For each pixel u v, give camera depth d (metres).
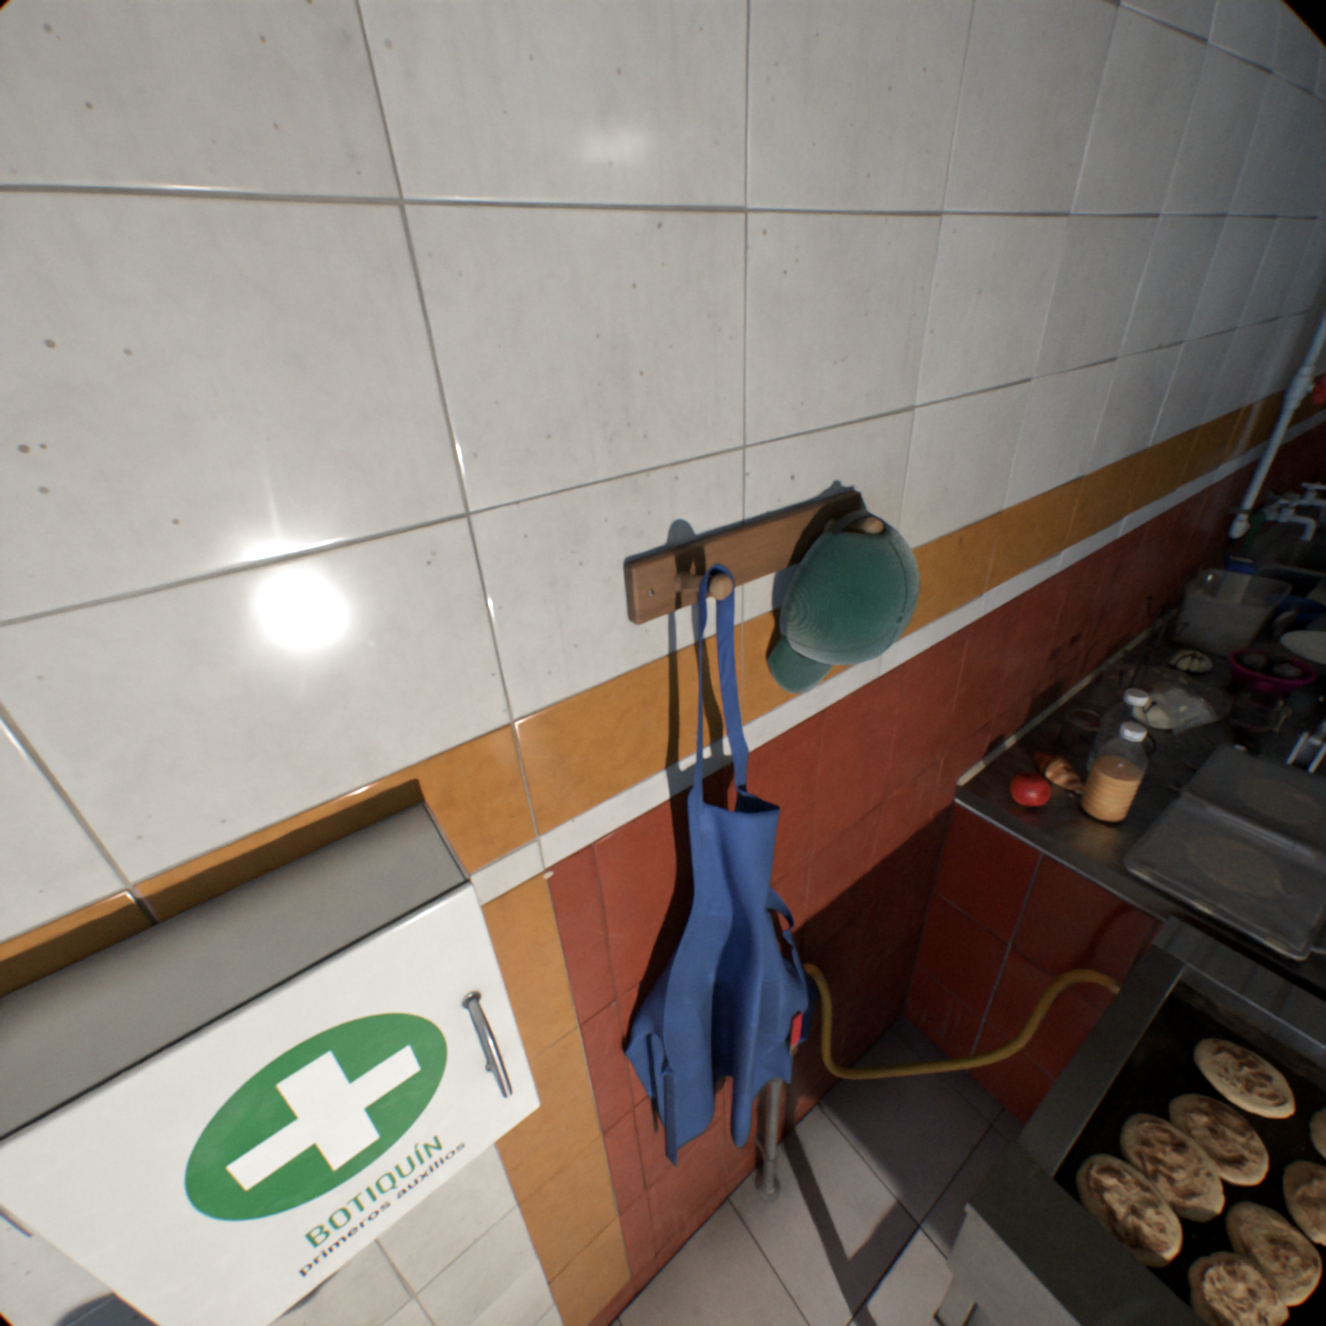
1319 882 1.082
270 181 0.352
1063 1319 0.669
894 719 1.079
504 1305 1.010
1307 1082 0.846
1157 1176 0.756
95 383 0.340
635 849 0.776
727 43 0.477
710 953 0.918
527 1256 0.997
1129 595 1.657
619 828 0.745
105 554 0.369
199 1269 0.453
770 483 0.681
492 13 0.384
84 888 0.427
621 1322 1.321
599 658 0.627
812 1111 1.627
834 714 0.948
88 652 0.381
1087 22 0.715
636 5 0.430
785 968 0.993
